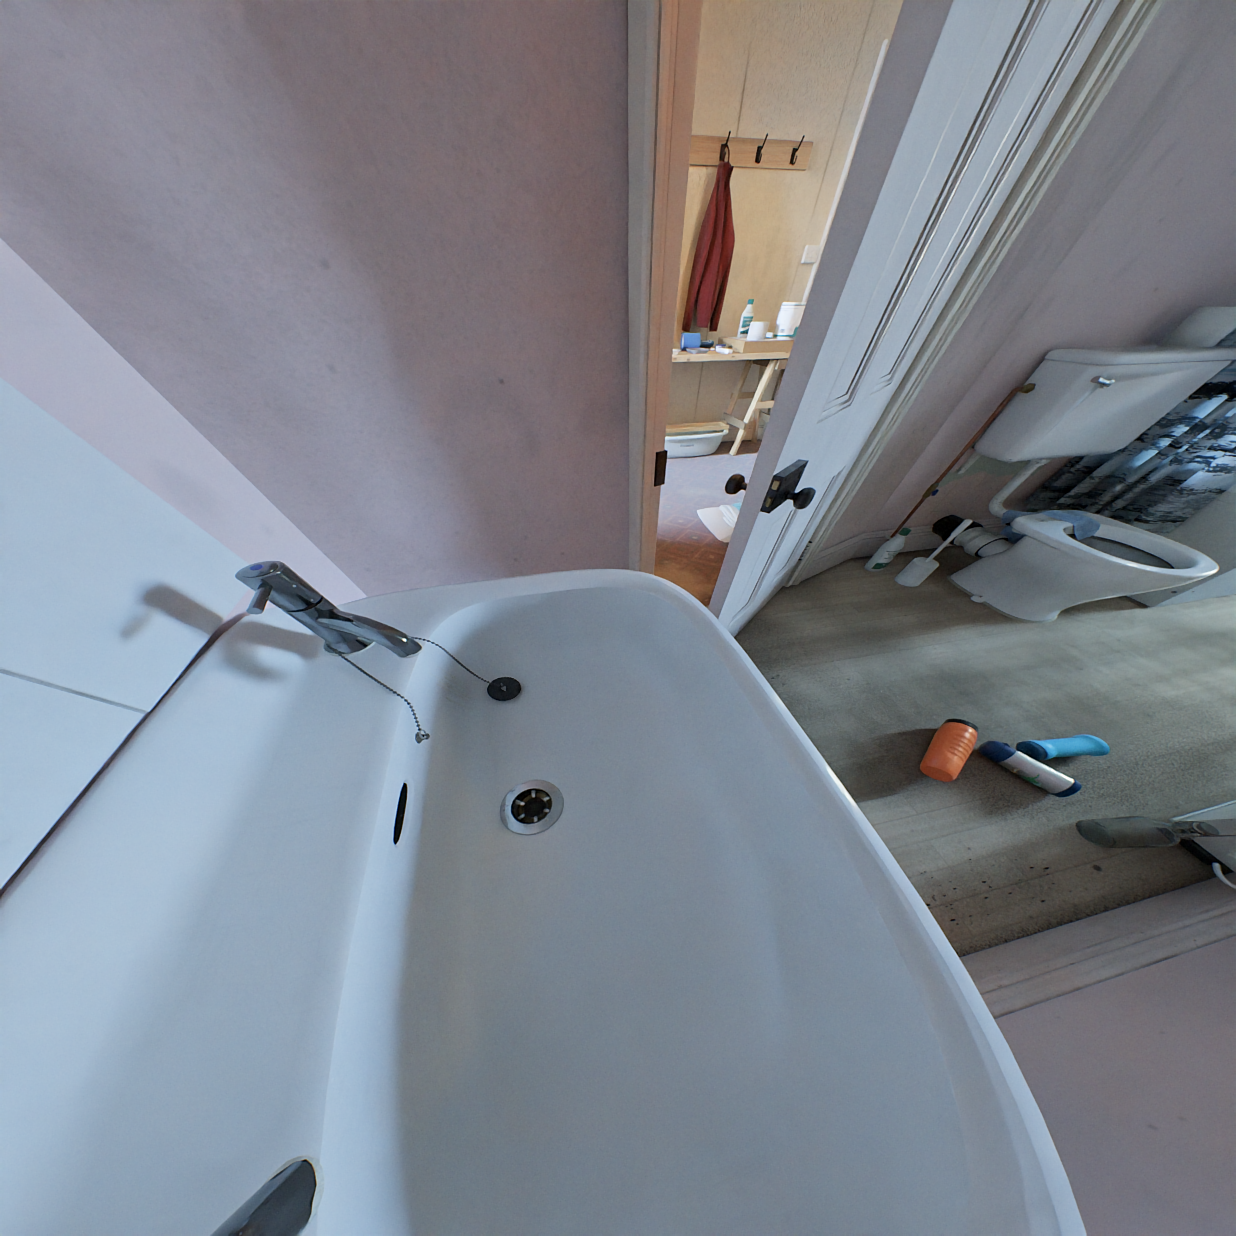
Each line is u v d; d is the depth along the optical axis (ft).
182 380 1.071
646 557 2.881
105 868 0.639
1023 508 5.737
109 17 0.702
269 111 0.848
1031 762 3.104
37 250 0.827
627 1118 0.693
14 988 0.522
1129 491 4.488
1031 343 3.493
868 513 4.956
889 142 1.006
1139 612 4.867
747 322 7.837
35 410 0.759
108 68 0.733
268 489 1.365
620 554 2.771
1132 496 4.502
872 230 1.167
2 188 0.762
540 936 0.948
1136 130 2.320
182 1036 0.551
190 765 0.797
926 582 5.402
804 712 3.728
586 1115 0.702
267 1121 0.494
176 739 0.808
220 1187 0.457
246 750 0.881
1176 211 2.824
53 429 0.780
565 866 1.069
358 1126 0.539
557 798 1.214
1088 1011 1.693
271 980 0.596
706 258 6.984
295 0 0.776
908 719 3.659
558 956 0.916
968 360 3.341
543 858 1.086
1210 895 2.389
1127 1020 1.585
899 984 0.622
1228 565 4.285
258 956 0.618
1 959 0.530
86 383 0.889
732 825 1.083
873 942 0.677
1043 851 2.786
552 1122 0.696
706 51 5.322
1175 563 3.816
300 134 0.888
